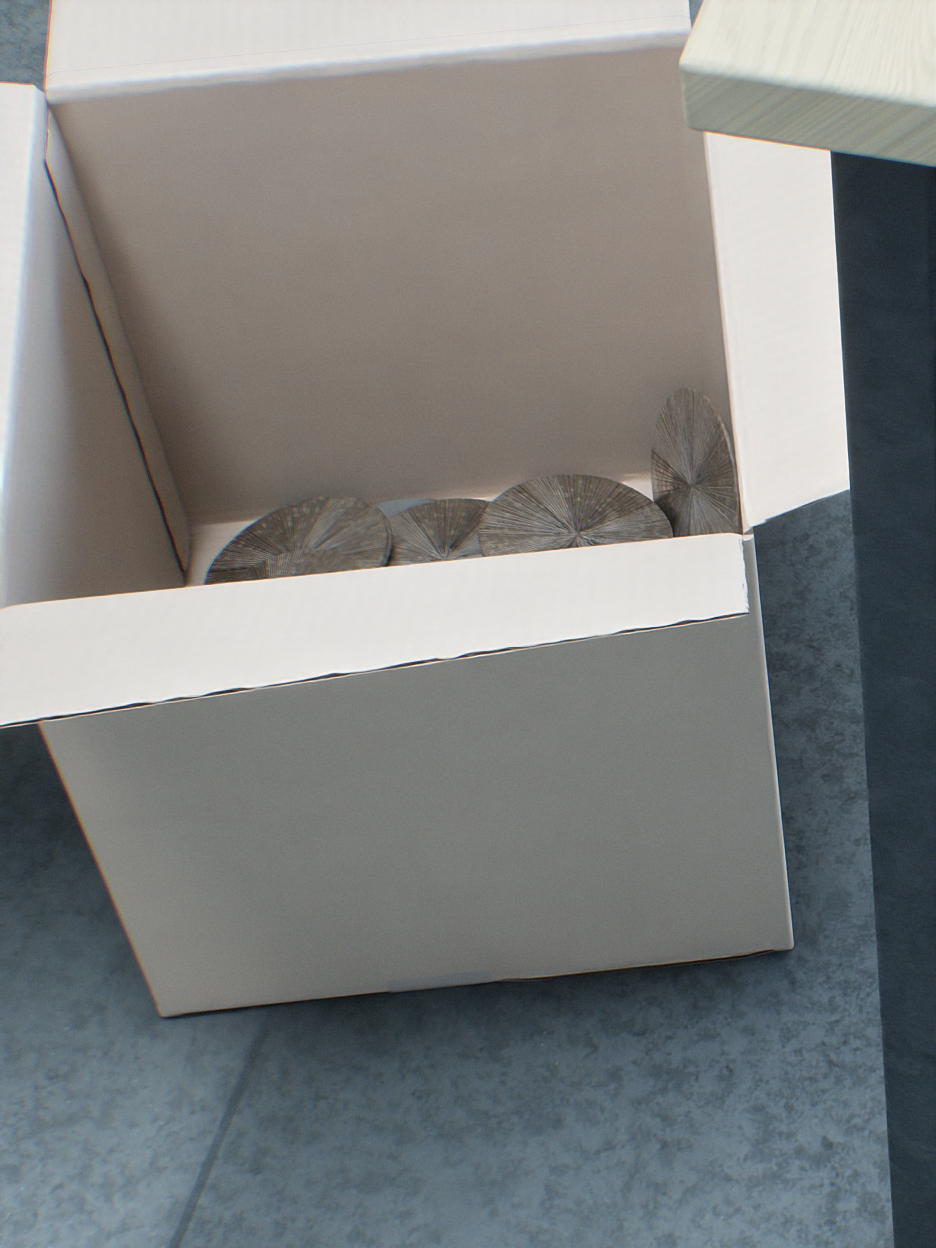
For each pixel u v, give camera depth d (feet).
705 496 5.190
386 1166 4.679
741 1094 4.743
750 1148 4.687
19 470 4.200
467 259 4.971
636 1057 4.785
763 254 4.307
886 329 2.887
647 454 5.394
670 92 4.740
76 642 3.809
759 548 5.390
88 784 4.324
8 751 5.155
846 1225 4.607
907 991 3.838
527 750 4.381
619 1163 4.675
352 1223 4.622
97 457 4.720
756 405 4.157
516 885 4.647
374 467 5.338
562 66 4.675
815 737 5.145
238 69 4.616
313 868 4.550
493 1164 4.678
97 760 4.283
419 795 4.436
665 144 4.824
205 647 3.723
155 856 4.480
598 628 3.586
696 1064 4.776
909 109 2.524
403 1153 4.691
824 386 4.124
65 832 5.055
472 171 4.822
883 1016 3.903
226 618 3.845
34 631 3.875
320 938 4.699
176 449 5.245
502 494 5.300
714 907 4.758
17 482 4.181
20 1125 4.731
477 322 5.087
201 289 4.955
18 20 6.246
